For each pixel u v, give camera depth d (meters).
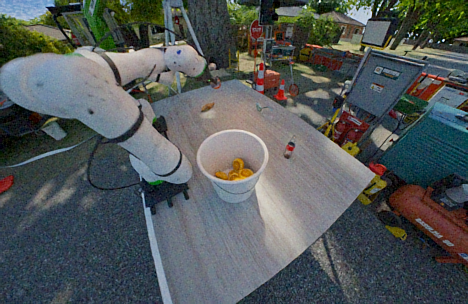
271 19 2.349
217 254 0.513
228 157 0.744
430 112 1.026
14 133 1.754
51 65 0.144
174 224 0.596
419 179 1.168
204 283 0.441
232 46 5.121
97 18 2.196
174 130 1.072
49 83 0.145
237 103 1.322
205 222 0.606
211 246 0.534
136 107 0.277
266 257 0.499
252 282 0.441
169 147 0.413
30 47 4.054
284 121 1.112
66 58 0.148
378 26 0.840
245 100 1.362
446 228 0.821
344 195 0.660
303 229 0.565
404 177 1.289
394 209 1.225
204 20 4.043
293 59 6.087
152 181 0.615
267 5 2.149
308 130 1.033
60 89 0.150
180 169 0.476
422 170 1.126
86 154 2.089
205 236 0.563
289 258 0.491
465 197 0.738
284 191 0.702
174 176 0.473
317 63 5.476
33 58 0.160
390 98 1.416
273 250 0.516
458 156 0.878
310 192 0.688
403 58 1.156
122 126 0.247
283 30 6.026
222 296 0.413
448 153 0.928
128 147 0.297
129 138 0.273
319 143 0.934
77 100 0.169
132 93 3.681
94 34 2.449
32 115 1.900
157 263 0.483
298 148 0.905
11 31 3.570
